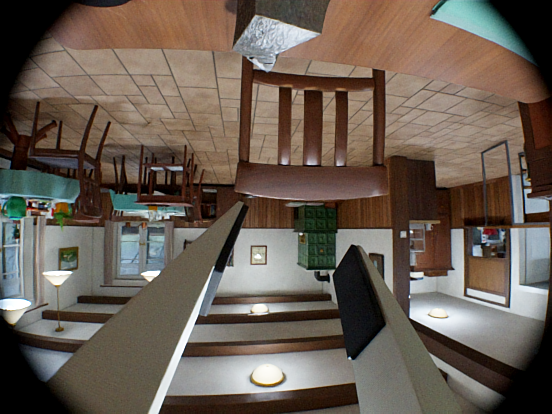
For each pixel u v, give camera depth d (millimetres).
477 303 4884
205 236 56
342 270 81
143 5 244
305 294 5567
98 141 2761
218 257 54
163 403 1873
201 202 5585
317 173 670
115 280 5428
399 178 3330
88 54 1292
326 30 293
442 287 5940
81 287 4917
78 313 3800
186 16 267
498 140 2584
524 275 4047
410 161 3502
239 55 1405
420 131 2483
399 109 2034
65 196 2072
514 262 4146
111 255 5383
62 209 2271
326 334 3710
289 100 651
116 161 3649
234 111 2123
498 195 4528
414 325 2928
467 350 2175
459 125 2276
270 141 2858
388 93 1792
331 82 659
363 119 2255
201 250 52
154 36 296
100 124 2294
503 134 2401
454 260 5614
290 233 6114
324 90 663
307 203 4989
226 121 2325
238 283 5841
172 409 1862
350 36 301
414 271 5418
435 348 2449
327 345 3213
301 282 6066
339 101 662
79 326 3577
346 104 664
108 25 267
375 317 56
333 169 672
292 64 1491
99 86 1645
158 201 2887
